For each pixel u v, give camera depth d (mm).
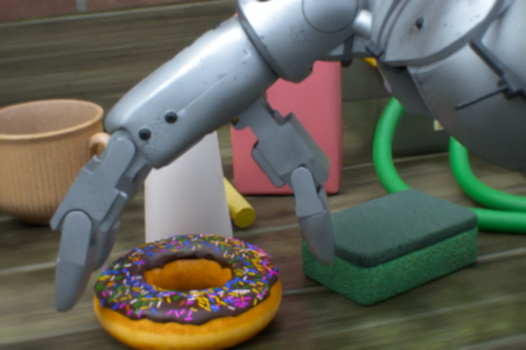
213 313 514
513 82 308
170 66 482
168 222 630
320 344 531
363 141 862
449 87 336
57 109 754
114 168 485
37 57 885
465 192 713
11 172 683
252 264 562
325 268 590
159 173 624
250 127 504
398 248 569
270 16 474
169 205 627
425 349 520
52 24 880
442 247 591
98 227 497
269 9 475
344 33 475
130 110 477
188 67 475
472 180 710
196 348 516
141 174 548
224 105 480
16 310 588
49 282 623
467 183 711
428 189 743
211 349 521
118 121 480
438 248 589
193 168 621
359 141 862
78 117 750
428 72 345
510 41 315
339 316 560
